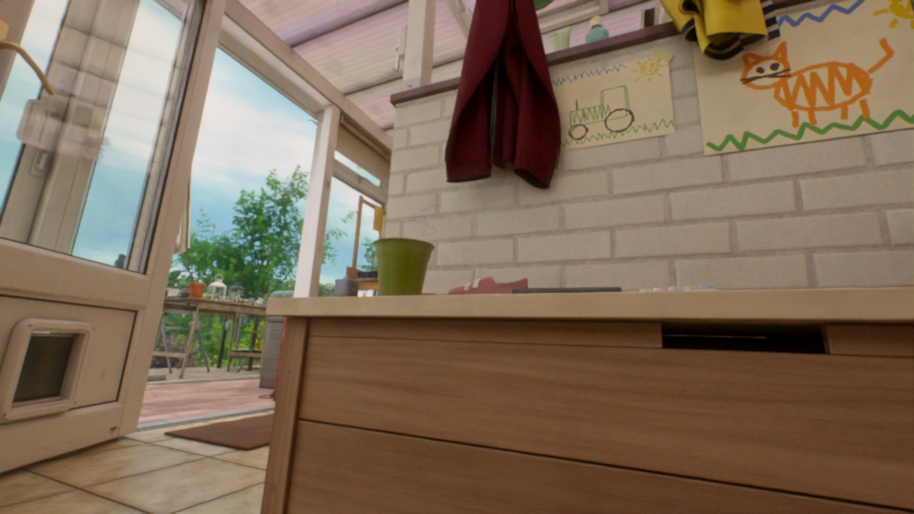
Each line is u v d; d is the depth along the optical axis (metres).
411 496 0.535
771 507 0.386
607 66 0.975
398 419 0.568
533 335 0.516
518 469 0.487
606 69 0.972
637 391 0.454
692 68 0.891
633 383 0.457
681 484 0.418
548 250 0.932
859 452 0.369
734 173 0.809
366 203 2.873
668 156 0.870
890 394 0.369
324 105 2.738
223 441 1.416
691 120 0.867
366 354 0.615
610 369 0.470
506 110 0.981
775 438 0.396
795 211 0.753
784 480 0.386
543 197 0.967
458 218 1.052
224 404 2.254
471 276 1.001
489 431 0.512
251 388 3.021
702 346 0.732
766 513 0.386
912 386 0.365
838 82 0.769
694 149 0.850
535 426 0.490
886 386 0.372
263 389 2.990
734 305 0.404
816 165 0.755
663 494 0.423
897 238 0.684
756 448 0.400
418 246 0.697
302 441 0.627
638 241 0.855
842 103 0.759
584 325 0.493
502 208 1.008
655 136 0.890
